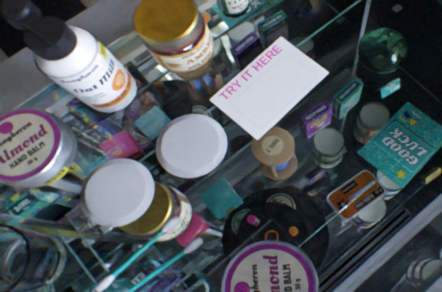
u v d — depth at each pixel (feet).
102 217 1.083
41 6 4.971
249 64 1.232
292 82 1.212
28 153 1.076
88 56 0.971
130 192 1.101
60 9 4.955
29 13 0.821
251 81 1.215
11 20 0.812
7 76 1.230
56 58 0.932
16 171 1.061
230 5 1.218
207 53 1.197
